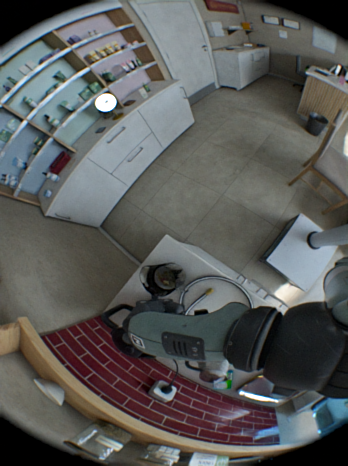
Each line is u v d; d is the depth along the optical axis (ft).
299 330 0.182
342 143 3.528
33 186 3.400
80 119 3.133
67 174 3.261
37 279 1.613
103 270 3.228
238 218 4.497
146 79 3.285
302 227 3.055
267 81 5.064
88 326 1.539
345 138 3.453
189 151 5.359
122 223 5.558
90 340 1.335
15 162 2.163
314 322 0.174
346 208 3.398
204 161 5.119
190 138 5.471
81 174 3.534
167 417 0.592
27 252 1.863
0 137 1.352
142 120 3.658
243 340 0.249
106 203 5.070
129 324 0.458
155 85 3.263
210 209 4.775
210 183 4.919
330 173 2.451
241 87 5.013
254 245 4.238
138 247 5.211
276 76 4.927
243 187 4.602
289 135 4.362
